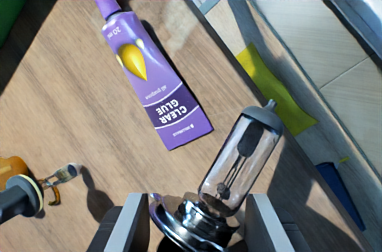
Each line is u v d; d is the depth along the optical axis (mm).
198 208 101
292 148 144
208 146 162
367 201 681
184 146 169
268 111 103
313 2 761
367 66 751
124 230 85
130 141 184
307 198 147
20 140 230
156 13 153
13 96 219
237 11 686
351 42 751
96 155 199
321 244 151
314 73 809
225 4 692
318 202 146
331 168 677
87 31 174
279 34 818
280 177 150
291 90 685
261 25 673
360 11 603
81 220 225
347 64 769
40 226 252
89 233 226
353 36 745
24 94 213
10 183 164
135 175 190
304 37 794
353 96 783
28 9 189
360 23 618
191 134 162
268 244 79
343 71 777
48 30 187
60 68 191
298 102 686
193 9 151
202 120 157
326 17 758
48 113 208
